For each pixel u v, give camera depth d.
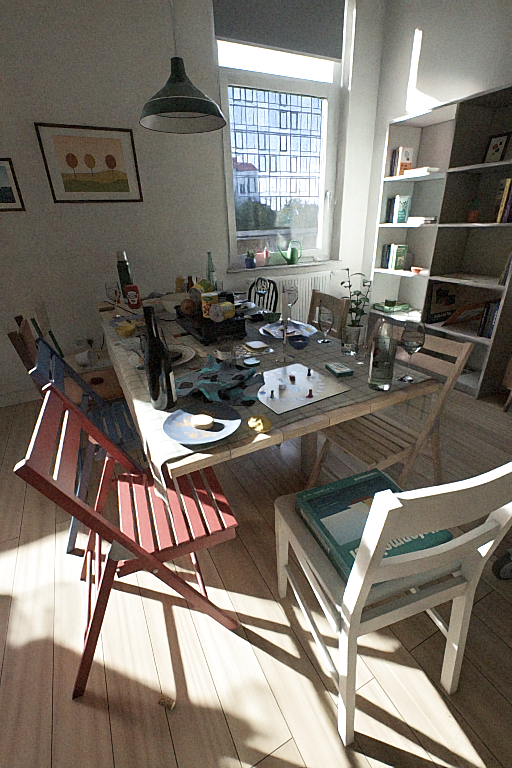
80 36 2.154
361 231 3.636
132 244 2.714
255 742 0.928
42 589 1.338
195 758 0.904
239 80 2.722
